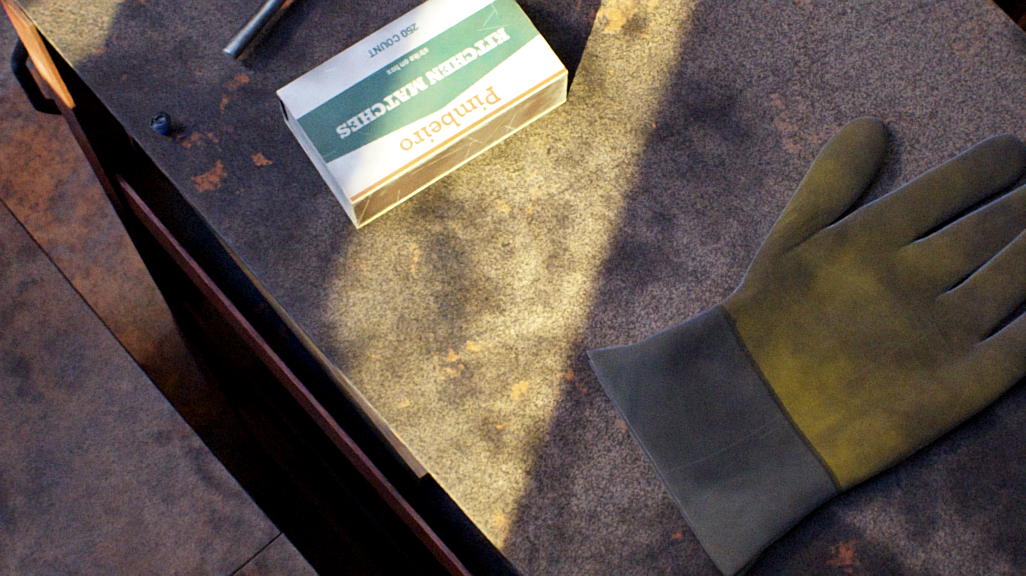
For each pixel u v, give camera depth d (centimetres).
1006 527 92.3
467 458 93.3
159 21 99.9
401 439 93.6
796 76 99.0
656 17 99.9
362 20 99.9
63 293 110.3
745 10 100.1
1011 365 93.1
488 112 94.5
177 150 97.8
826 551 92.0
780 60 99.3
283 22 99.9
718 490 92.2
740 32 99.7
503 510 92.6
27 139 203.3
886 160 97.7
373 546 181.8
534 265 96.1
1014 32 99.8
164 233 119.8
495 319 95.3
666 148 97.9
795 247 95.4
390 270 96.0
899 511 92.5
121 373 109.0
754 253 96.3
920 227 95.5
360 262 96.1
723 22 99.9
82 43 99.6
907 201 95.5
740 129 98.2
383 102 94.7
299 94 94.8
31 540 106.2
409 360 94.7
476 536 120.5
